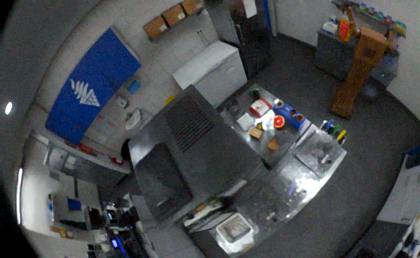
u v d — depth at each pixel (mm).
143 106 2302
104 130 1899
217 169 663
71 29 733
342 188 1394
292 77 2613
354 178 1392
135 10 1316
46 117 795
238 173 644
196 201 595
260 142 1239
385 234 469
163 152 753
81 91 1112
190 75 2082
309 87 2392
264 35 2271
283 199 928
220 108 2685
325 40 1874
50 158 807
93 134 1744
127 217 1026
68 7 328
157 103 2485
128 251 650
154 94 2338
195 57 2330
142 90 2127
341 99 1789
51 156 826
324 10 1910
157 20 1438
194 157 730
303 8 2251
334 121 1935
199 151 742
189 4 1560
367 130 1647
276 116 1261
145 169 721
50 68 708
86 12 780
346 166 1530
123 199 1114
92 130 1702
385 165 1243
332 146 994
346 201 1270
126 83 1850
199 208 644
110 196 2207
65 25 497
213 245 1418
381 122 1591
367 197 1152
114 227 721
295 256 1066
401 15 696
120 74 1455
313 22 2333
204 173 668
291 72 2685
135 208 1137
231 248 784
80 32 897
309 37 2726
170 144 816
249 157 656
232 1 1520
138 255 642
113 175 2062
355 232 941
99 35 1147
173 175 660
